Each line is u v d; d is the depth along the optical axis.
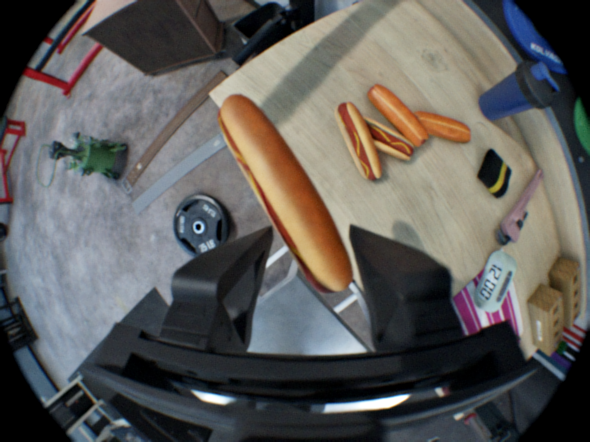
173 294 0.074
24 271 1.717
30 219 1.586
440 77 0.377
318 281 0.135
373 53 0.385
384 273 0.088
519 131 0.367
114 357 0.052
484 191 0.396
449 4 0.281
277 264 1.374
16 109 1.490
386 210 0.419
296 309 0.429
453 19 0.310
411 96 0.390
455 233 0.412
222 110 0.128
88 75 1.339
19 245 1.679
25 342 1.573
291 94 0.408
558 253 0.383
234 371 0.054
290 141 0.419
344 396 0.065
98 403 1.764
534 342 0.404
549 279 0.390
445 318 0.061
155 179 1.379
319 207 0.126
